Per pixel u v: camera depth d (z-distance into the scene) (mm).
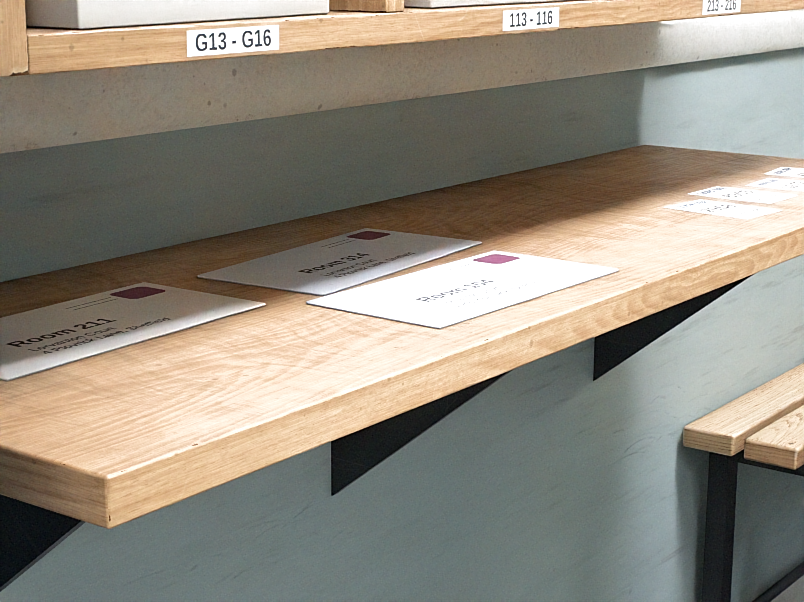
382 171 1426
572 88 1678
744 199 1438
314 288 1060
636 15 1150
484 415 1627
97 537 1199
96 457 721
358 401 839
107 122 1125
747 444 1951
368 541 1490
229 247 1209
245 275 1100
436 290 1056
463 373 919
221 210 1260
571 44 1630
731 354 2115
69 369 867
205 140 1233
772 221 1330
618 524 1912
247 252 1190
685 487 2055
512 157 1600
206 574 1307
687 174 1593
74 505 712
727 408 2077
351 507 1460
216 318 979
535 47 1575
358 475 1406
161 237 1209
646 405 1928
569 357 1755
